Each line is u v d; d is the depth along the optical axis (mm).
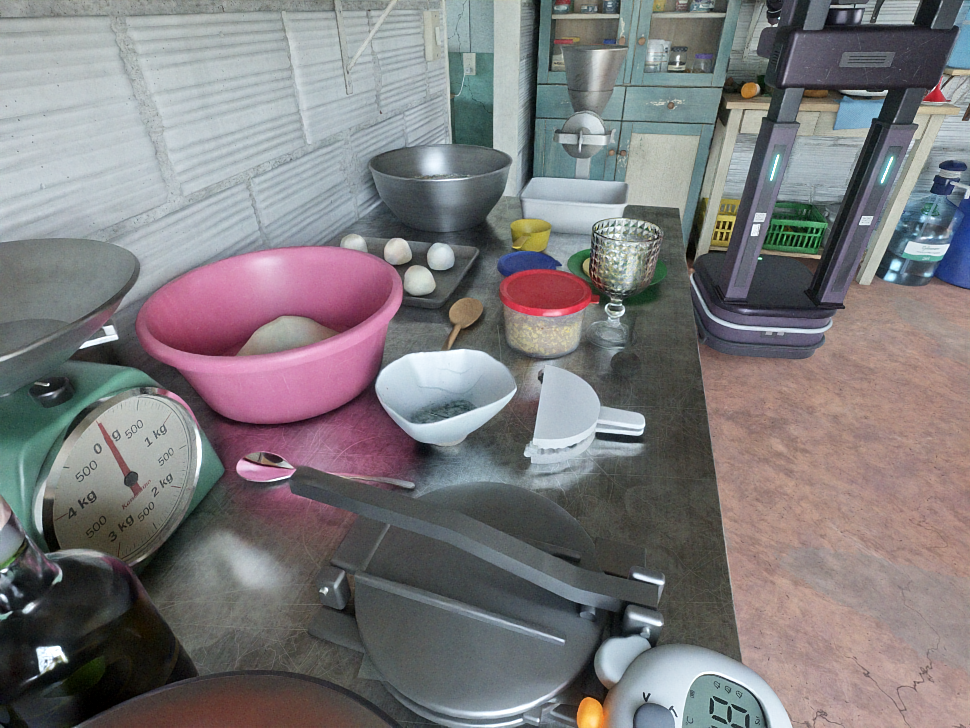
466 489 462
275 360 507
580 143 1064
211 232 760
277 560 452
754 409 1927
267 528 480
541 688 328
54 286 425
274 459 546
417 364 589
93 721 242
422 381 590
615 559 404
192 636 398
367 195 1207
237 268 716
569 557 400
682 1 2552
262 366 506
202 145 721
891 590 1330
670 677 306
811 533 1475
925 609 1287
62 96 538
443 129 1635
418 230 1115
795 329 2039
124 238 627
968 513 1526
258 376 530
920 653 1201
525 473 532
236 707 251
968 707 1108
